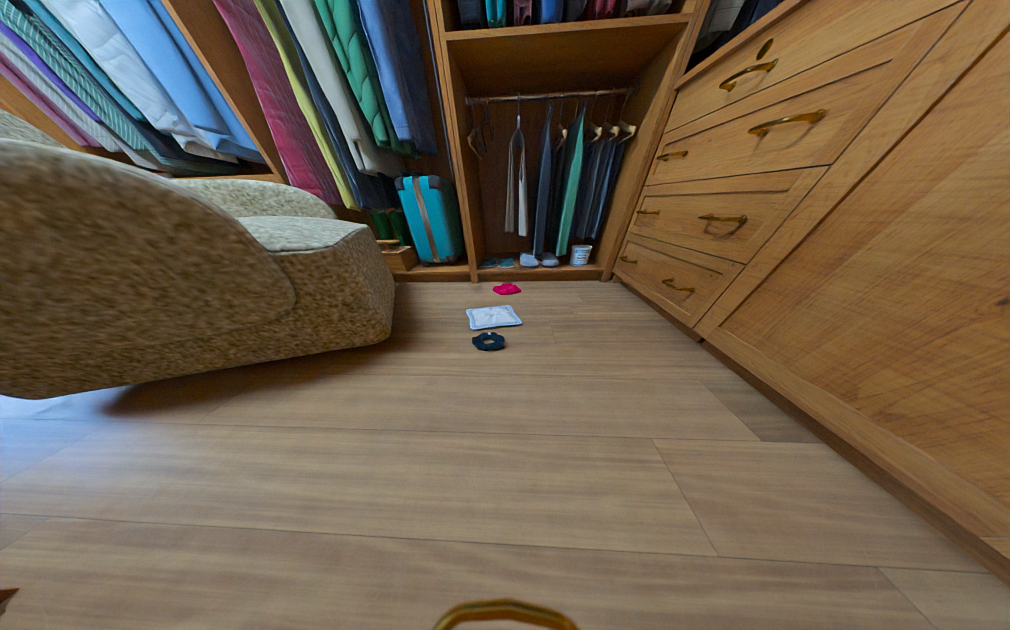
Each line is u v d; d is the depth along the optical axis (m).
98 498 0.377
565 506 0.349
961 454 0.269
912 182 0.304
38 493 0.387
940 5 0.280
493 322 0.848
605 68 0.847
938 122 0.285
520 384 0.583
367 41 0.749
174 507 0.363
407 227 1.544
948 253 0.278
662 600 0.265
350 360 0.695
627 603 0.264
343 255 0.536
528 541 0.314
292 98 0.898
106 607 0.272
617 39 0.694
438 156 1.282
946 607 0.255
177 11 0.662
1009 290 0.244
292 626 0.256
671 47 0.704
